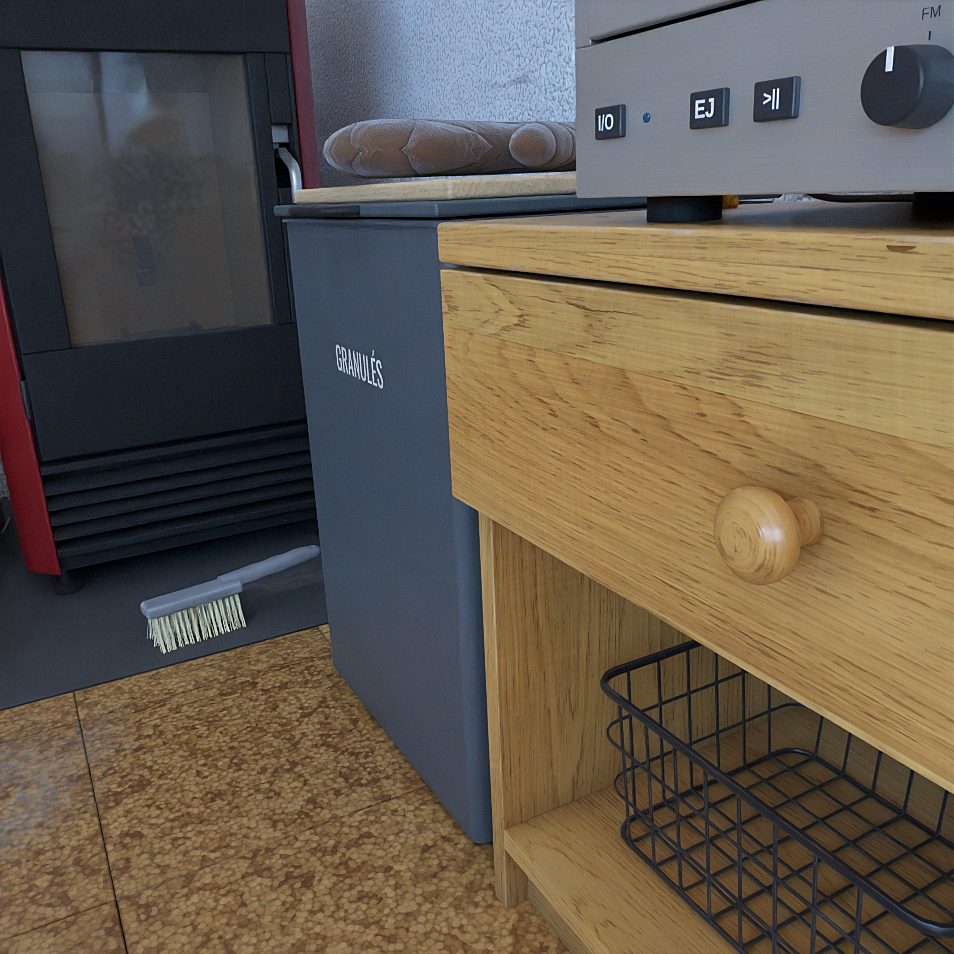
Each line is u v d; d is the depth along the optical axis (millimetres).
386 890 715
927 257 258
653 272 367
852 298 283
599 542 440
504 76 1159
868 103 268
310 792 839
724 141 345
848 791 687
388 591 809
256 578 1173
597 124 407
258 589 1274
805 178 315
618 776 650
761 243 313
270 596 1250
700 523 370
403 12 1377
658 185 383
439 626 715
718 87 342
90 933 683
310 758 890
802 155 314
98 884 733
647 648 689
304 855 758
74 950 667
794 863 618
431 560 704
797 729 769
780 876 607
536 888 680
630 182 399
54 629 1179
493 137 723
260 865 748
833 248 286
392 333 689
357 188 725
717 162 350
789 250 302
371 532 821
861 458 292
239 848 770
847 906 578
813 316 299
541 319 450
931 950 541
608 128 400
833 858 445
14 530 1553
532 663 637
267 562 1185
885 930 558
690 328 353
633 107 388
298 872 739
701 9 341
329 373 843
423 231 607
